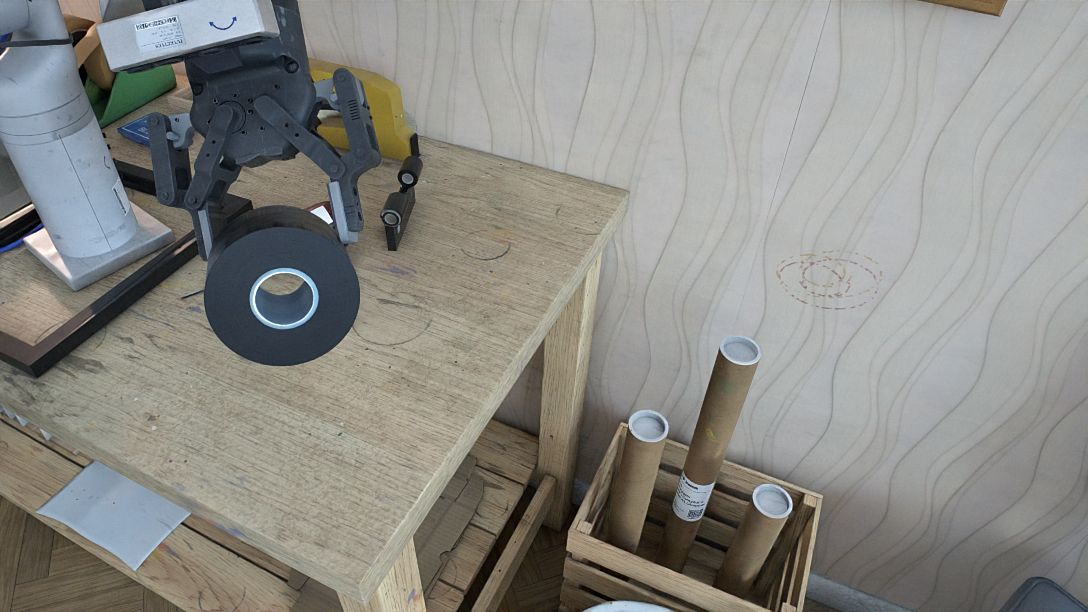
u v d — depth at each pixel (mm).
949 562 1087
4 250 772
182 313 708
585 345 1053
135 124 988
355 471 572
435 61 931
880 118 732
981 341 836
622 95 846
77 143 677
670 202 909
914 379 911
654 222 939
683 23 762
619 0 776
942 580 1119
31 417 620
